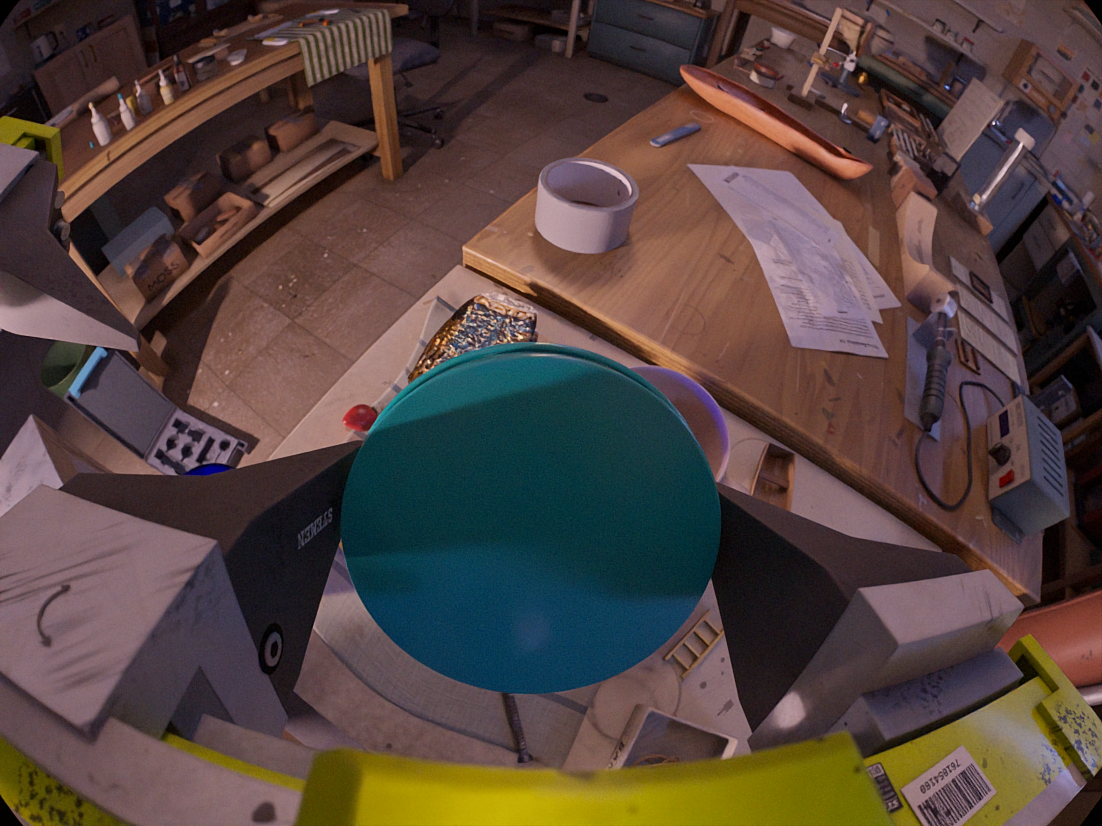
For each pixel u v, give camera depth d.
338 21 1.016
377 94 1.397
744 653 0.075
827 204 0.600
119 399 0.926
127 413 0.955
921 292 0.492
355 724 0.251
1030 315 1.595
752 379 0.404
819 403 0.400
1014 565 0.330
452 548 0.085
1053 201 1.429
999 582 0.051
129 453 1.049
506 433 0.081
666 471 0.085
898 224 0.615
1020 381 0.482
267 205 1.357
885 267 0.542
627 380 0.081
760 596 0.075
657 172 0.562
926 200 0.585
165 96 0.710
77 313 0.072
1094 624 0.169
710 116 0.699
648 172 0.558
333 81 2.334
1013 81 1.322
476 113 2.126
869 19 0.938
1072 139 1.342
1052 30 0.959
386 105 1.443
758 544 0.079
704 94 0.693
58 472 0.276
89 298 0.074
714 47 2.220
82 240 1.100
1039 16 0.964
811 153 0.648
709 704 0.282
